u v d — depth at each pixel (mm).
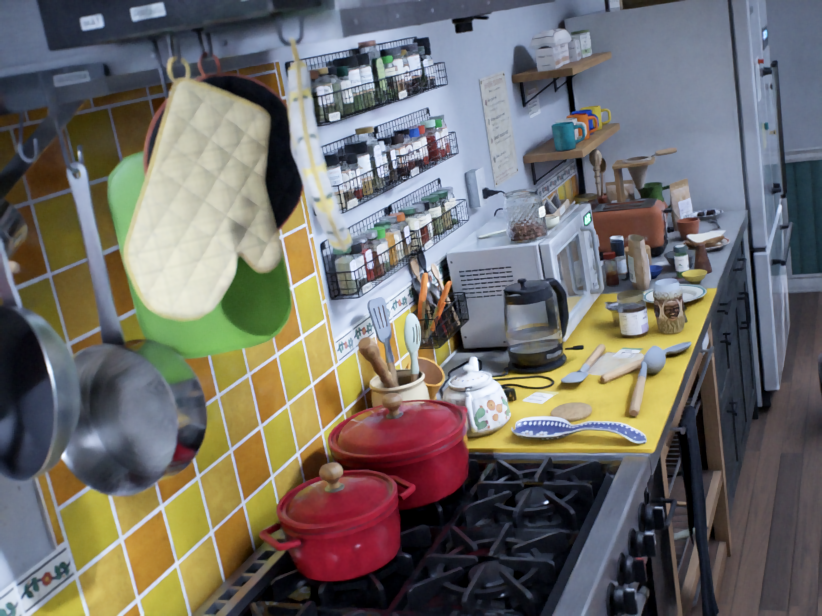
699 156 4272
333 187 2295
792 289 6090
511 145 3644
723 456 3395
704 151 4259
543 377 2678
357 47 2565
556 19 4291
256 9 1041
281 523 1844
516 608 1747
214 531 1899
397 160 2647
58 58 1275
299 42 1080
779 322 4642
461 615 1719
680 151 4292
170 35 1214
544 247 2836
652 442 2204
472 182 3208
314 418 2257
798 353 5144
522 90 3785
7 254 1306
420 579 1870
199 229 1137
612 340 2904
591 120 4021
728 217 4155
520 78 3679
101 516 1622
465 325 2988
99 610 1606
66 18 1119
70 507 1560
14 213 1310
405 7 1303
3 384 1157
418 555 1973
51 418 1111
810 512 3650
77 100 1199
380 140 2567
